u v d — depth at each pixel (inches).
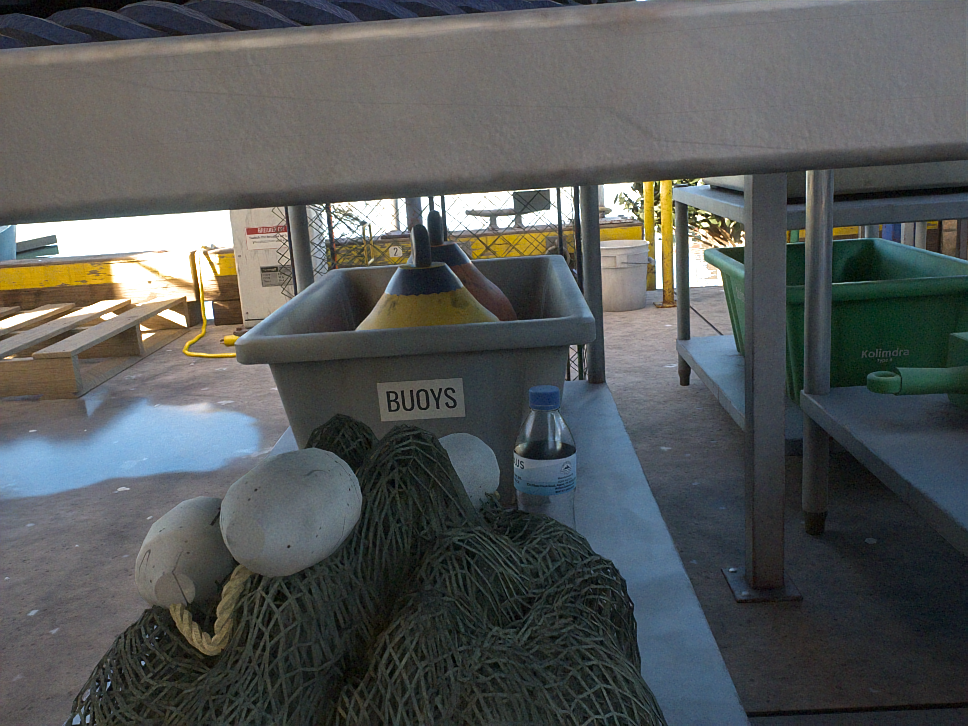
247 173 6.78
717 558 55.81
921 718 39.76
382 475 22.86
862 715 40.23
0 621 54.24
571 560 24.86
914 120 6.59
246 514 19.28
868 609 48.84
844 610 48.91
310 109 6.67
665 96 6.59
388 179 6.77
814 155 6.68
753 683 43.09
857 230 140.66
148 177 6.81
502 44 6.53
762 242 46.88
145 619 21.49
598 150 6.69
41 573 60.37
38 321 143.17
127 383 111.92
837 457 71.02
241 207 6.96
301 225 64.51
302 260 65.02
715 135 6.64
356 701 19.64
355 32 6.57
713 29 6.48
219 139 6.73
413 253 47.73
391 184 6.80
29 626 53.40
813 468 56.82
